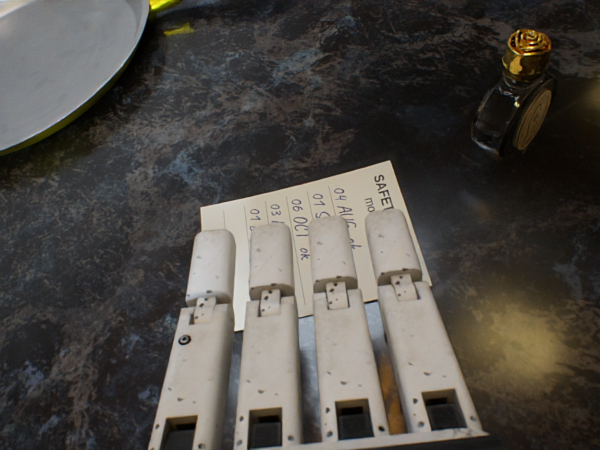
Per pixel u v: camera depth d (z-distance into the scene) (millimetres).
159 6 359
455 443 86
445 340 122
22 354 240
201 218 258
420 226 233
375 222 161
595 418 177
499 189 235
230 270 156
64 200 290
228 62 327
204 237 165
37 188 300
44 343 241
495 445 85
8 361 239
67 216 283
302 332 217
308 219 247
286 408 111
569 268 208
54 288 257
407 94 280
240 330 224
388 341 133
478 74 277
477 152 249
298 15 339
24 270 268
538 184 233
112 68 346
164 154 293
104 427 212
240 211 257
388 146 263
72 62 360
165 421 112
